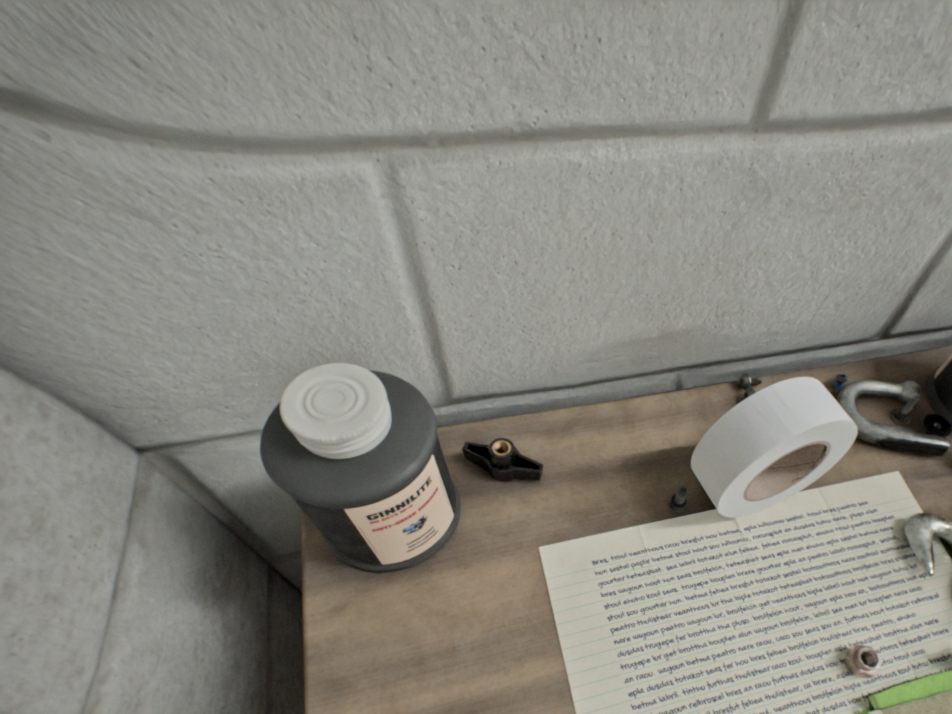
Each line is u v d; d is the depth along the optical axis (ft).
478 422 1.432
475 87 0.855
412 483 1.004
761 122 1.036
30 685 0.970
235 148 0.855
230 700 1.462
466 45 0.808
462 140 0.924
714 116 0.997
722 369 1.670
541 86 0.878
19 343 1.044
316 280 1.058
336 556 1.215
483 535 1.275
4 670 0.944
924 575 1.344
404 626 1.157
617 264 1.221
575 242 1.145
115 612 1.142
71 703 1.021
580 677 1.140
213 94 0.796
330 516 0.989
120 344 1.069
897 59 1.008
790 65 0.958
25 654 0.969
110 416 1.204
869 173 1.200
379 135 0.875
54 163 0.846
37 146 0.833
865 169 1.188
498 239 1.091
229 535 1.632
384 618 1.161
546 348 1.380
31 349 1.055
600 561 1.271
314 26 0.760
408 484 0.996
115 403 1.178
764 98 1.003
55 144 0.833
